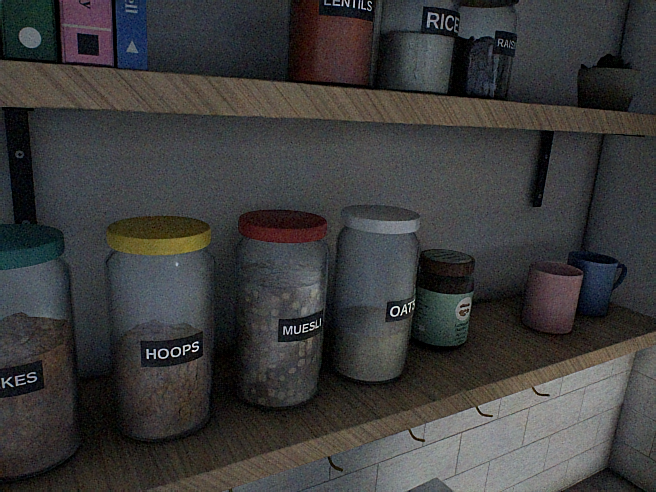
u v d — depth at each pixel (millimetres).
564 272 849
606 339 805
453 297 706
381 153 745
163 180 599
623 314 914
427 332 727
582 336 811
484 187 872
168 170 599
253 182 656
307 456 524
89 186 560
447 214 844
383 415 571
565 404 1179
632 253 970
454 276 702
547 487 1241
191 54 578
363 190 746
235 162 637
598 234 1025
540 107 565
